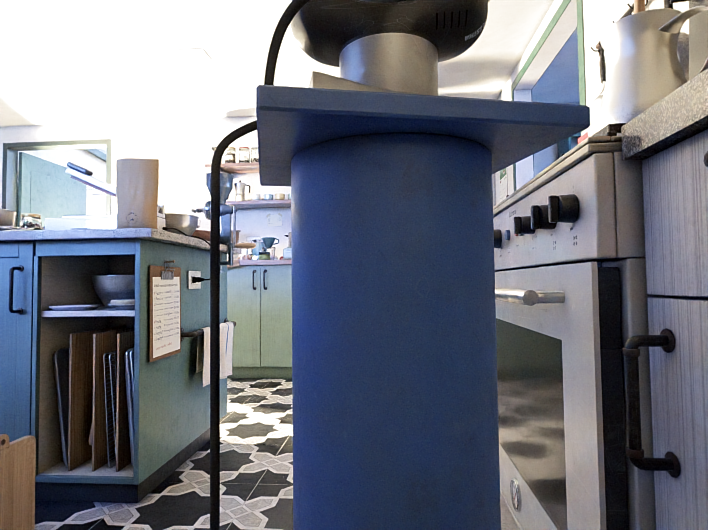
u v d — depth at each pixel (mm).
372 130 244
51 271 1611
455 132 249
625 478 563
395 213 245
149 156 4275
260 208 4169
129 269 1937
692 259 461
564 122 240
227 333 2141
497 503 271
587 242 589
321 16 291
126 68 3257
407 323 242
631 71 724
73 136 4345
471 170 261
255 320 3551
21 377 1536
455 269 251
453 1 283
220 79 3449
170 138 4266
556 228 698
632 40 729
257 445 2104
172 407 1727
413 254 244
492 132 250
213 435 293
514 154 293
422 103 227
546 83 3585
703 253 445
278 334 3531
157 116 4189
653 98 695
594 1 2037
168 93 3690
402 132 248
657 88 698
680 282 481
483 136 256
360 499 243
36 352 1538
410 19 283
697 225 453
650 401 550
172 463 1806
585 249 596
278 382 3447
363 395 244
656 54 713
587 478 585
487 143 269
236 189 4036
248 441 2159
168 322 1683
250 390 3197
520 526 909
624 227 561
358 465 244
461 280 252
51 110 4017
